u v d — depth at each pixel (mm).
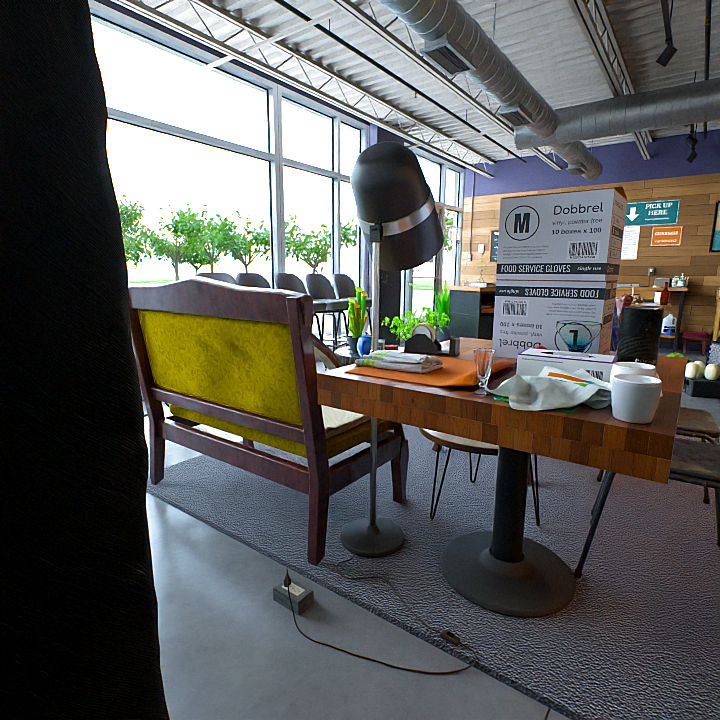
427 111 5424
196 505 2054
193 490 2195
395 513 1999
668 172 6411
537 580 1520
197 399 1955
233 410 1807
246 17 3464
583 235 1405
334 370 1366
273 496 2143
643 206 6639
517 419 995
